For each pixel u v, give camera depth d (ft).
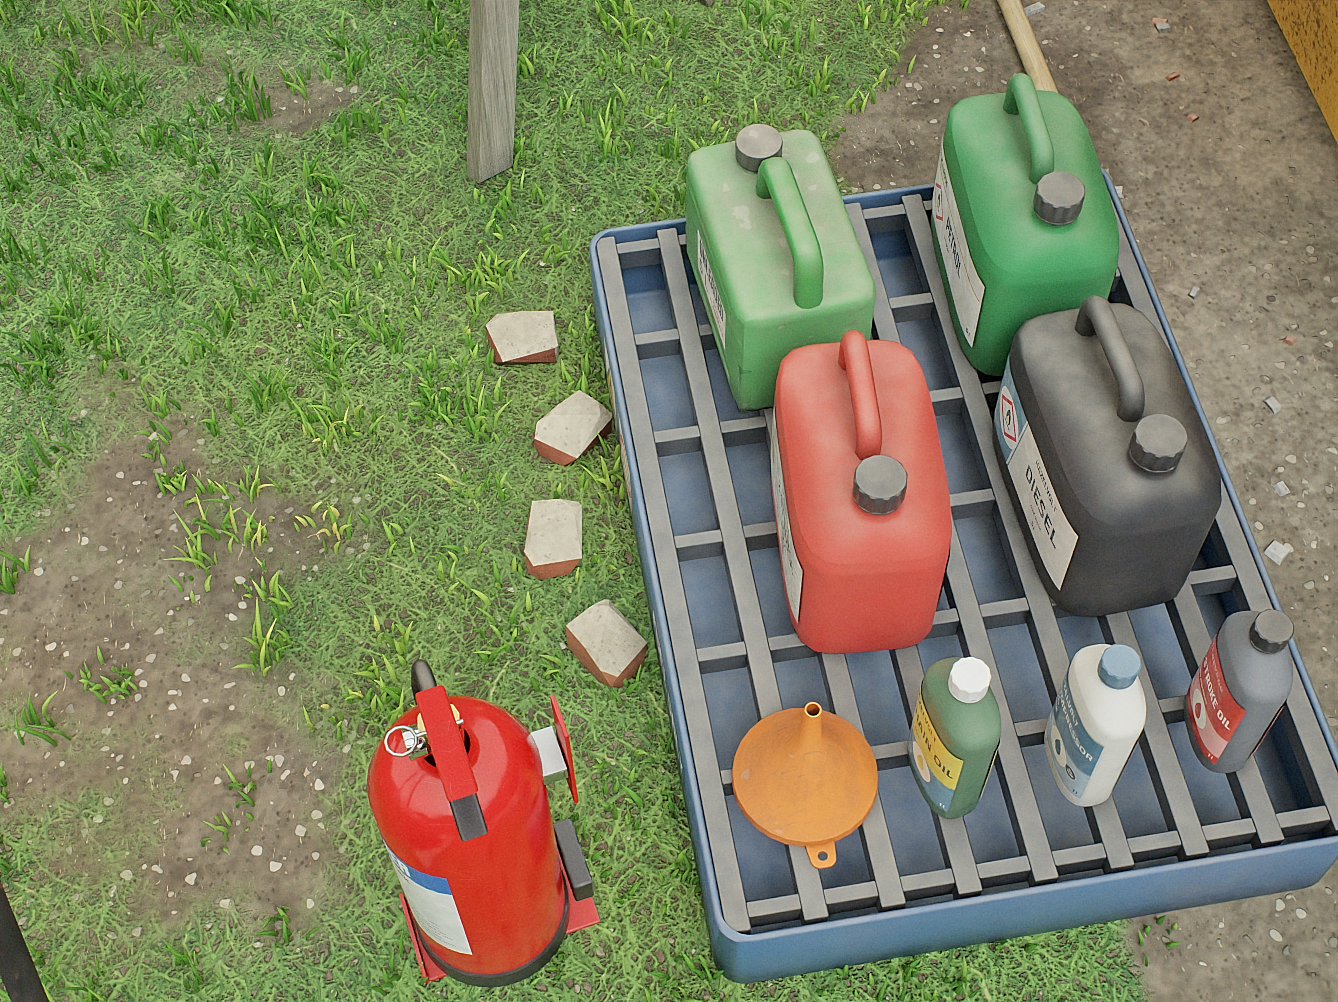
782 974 5.703
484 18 6.962
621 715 6.245
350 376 7.031
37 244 7.410
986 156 6.208
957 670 5.068
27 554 6.532
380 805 4.822
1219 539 6.131
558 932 5.714
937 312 6.632
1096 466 5.519
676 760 6.153
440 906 5.140
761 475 6.729
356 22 8.068
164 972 5.789
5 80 7.909
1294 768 5.985
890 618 5.686
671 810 6.049
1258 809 5.583
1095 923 5.803
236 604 6.500
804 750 5.402
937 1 8.084
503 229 7.416
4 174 7.539
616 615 6.307
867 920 5.409
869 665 6.304
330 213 7.414
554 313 7.139
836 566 5.416
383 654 6.384
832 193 6.229
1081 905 5.617
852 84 7.821
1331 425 6.845
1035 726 5.749
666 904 5.866
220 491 6.718
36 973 4.185
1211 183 7.495
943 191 6.495
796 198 5.941
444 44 7.987
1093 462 5.529
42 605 6.510
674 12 8.072
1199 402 6.391
